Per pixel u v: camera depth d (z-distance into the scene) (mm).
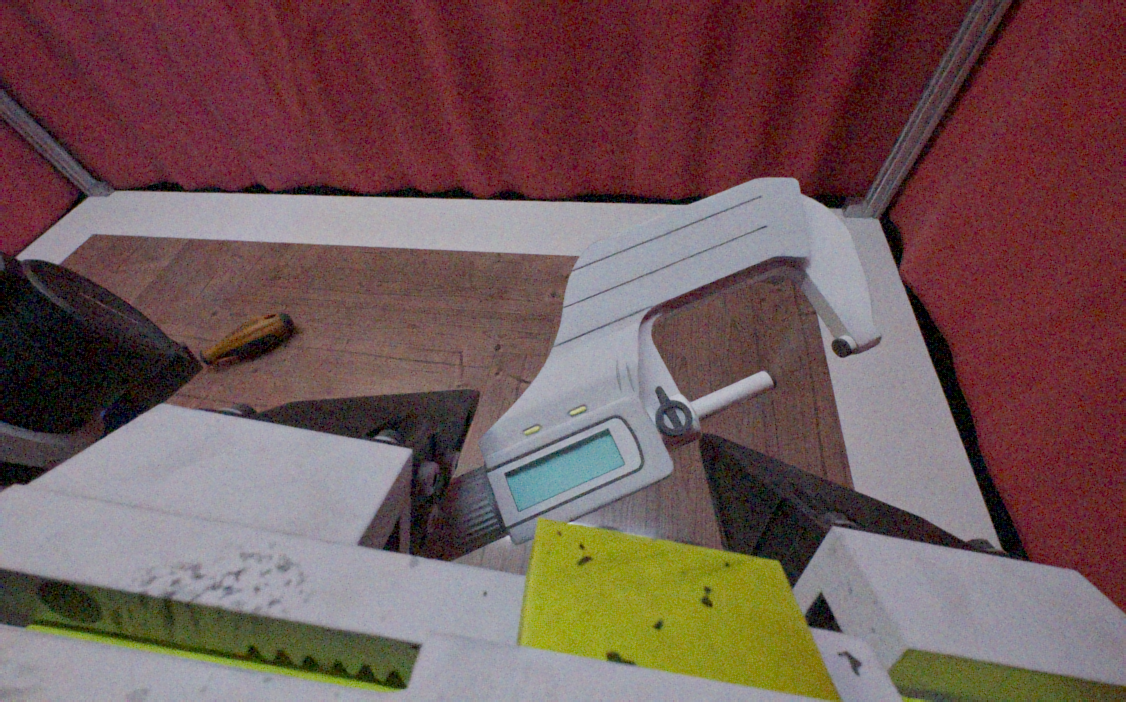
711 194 580
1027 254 347
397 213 629
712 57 455
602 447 123
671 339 459
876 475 364
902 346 431
